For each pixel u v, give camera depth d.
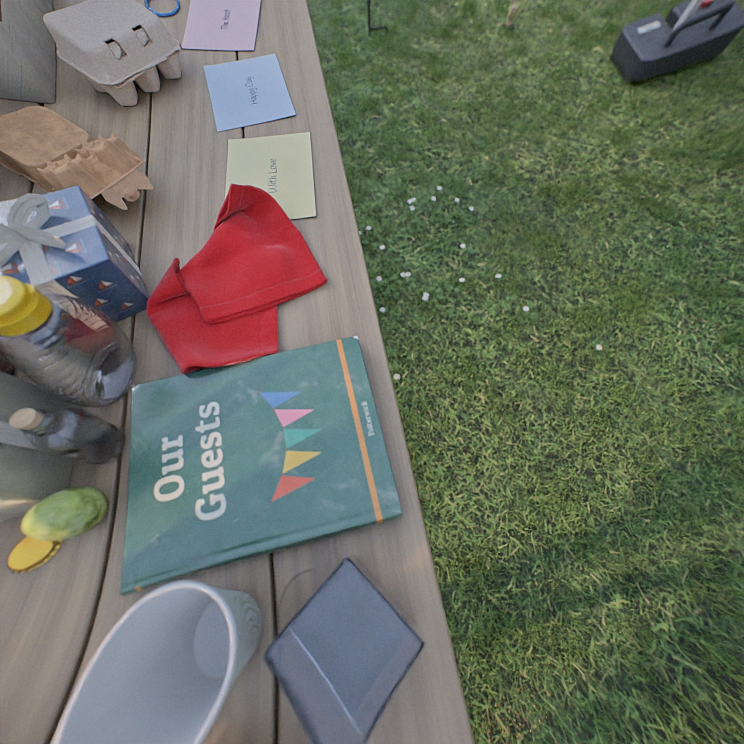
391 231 1.524
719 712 0.928
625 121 1.750
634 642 0.956
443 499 1.091
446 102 1.866
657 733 0.908
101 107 0.666
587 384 1.233
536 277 1.416
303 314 0.486
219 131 0.641
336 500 0.369
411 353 1.291
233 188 0.504
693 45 1.794
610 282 1.400
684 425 1.172
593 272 1.421
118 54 0.624
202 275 0.497
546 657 0.940
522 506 1.080
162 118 0.656
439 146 1.732
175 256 0.529
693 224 1.500
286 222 0.532
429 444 1.158
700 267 1.399
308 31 0.764
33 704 0.339
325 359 0.434
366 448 0.390
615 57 1.924
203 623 0.342
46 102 0.662
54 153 0.561
